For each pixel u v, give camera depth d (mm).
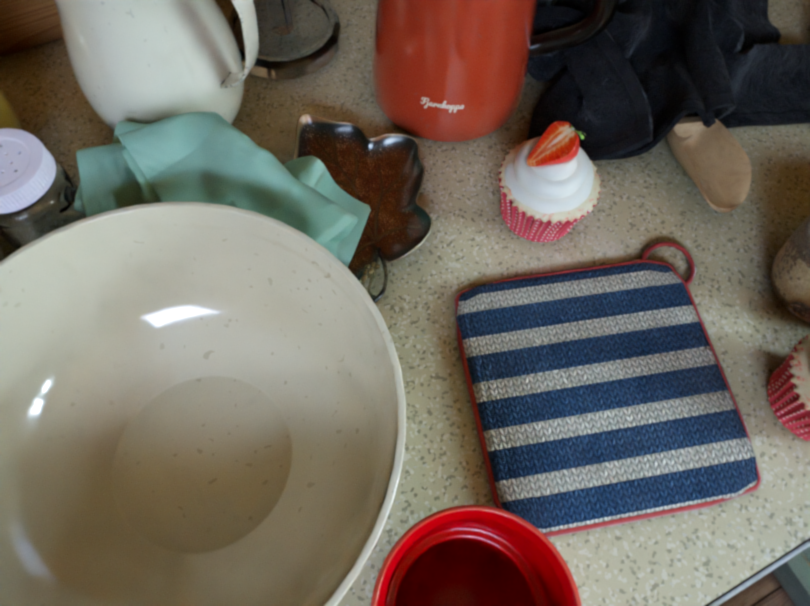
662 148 467
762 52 465
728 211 426
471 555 317
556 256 423
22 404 326
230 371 370
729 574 338
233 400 364
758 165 463
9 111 407
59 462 332
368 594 328
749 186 426
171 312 363
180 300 362
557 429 361
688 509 347
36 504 317
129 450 349
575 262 421
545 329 388
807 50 487
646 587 334
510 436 358
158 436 353
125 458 347
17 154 341
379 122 469
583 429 361
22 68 481
